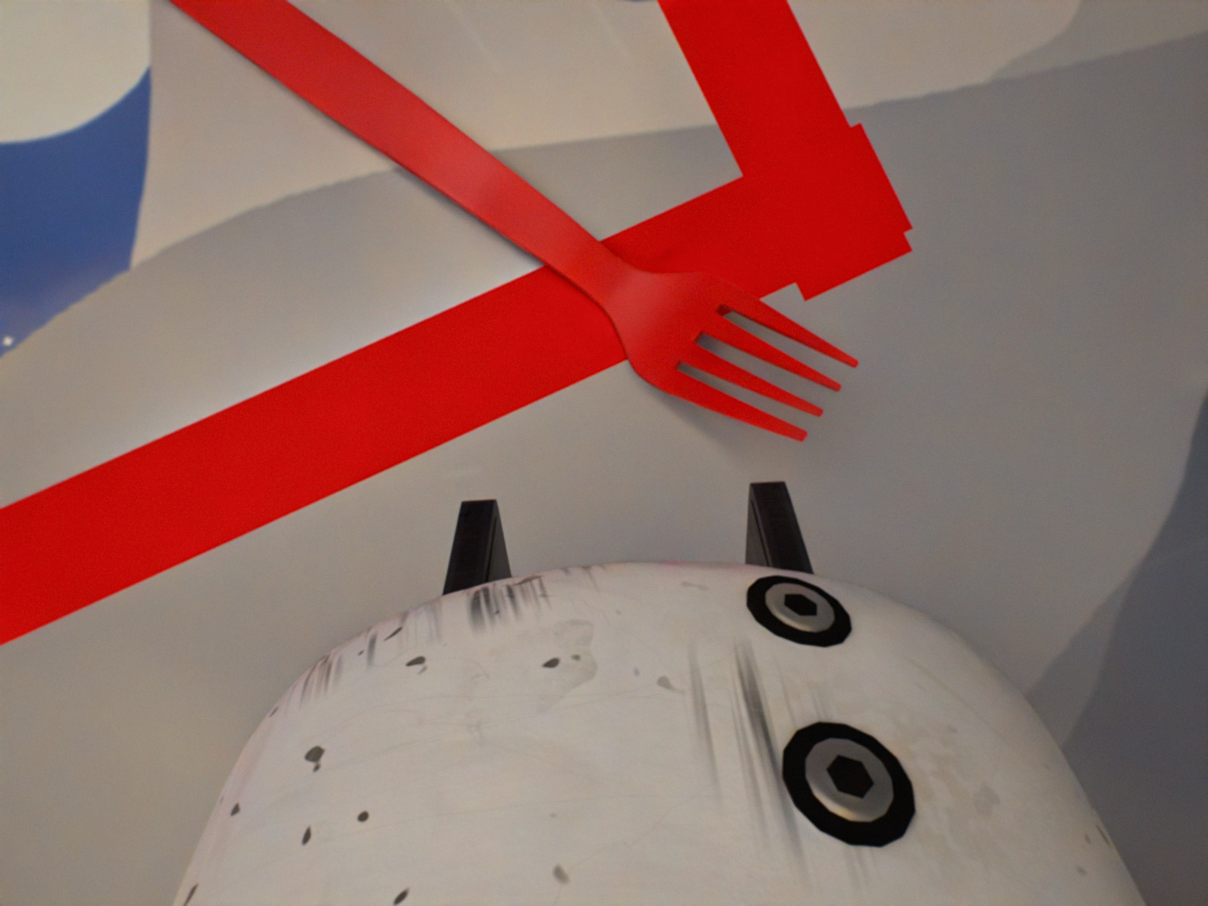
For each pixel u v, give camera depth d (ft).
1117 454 0.592
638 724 0.168
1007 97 0.610
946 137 0.607
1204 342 0.599
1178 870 0.572
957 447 0.590
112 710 0.568
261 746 0.206
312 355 0.588
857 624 0.201
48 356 0.585
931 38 0.612
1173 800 0.575
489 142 0.601
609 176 0.601
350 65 0.581
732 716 0.169
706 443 0.588
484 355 0.589
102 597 0.573
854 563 0.583
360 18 0.606
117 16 0.603
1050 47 0.613
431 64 0.605
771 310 0.543
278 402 0.584
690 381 0.550
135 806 0.564
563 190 0.599
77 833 0.562
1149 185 0.607
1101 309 0.599
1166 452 0.593
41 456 0.580
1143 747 0.577
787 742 0.166
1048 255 0.602
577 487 0.584
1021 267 0.601
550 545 0.581
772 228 0.599
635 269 0.586
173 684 0.570
